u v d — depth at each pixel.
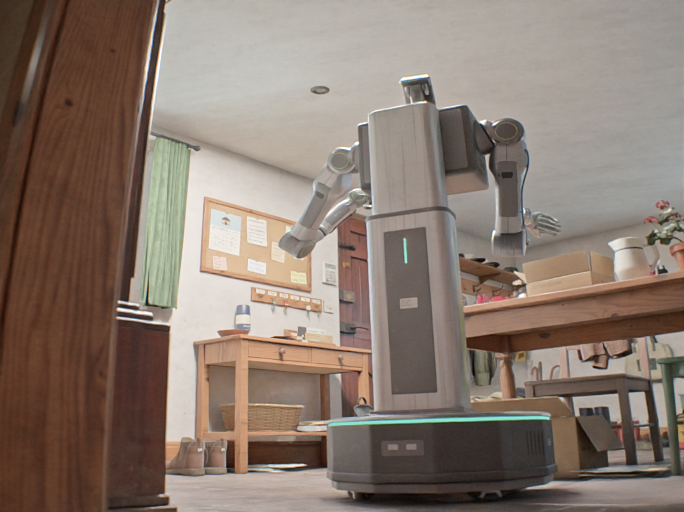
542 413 1.715
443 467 1.551
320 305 4.295
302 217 2.475
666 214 5.445
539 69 3.236
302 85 3.369
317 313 4.278
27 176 0.875
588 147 4.145
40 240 0.858
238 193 4.077
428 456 1.565
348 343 4.452
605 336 2.785
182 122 3.730
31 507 0.745
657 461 2.847
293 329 4.090
